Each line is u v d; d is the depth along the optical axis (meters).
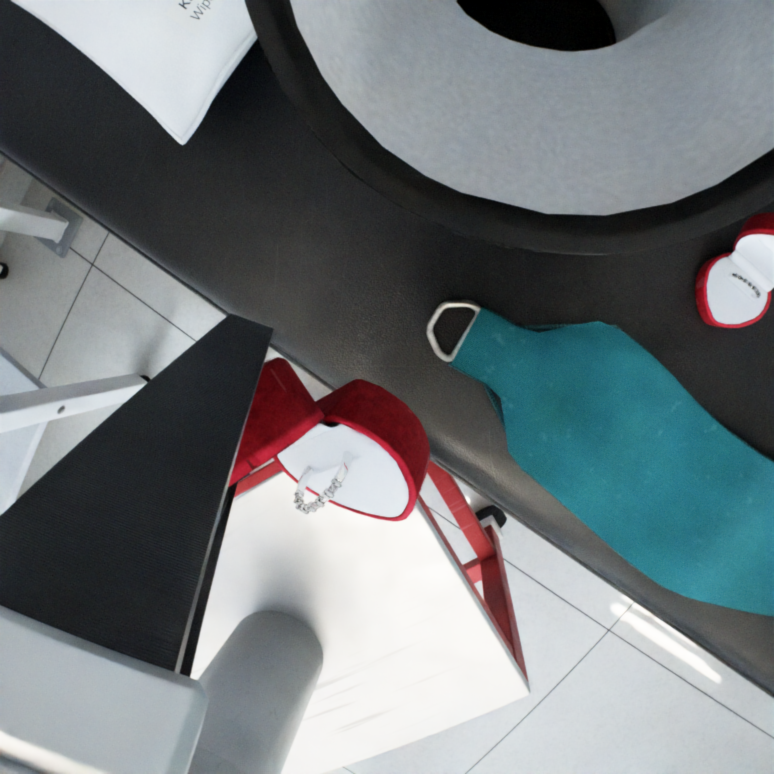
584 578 0.887
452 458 0.324
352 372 0.322
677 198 0.131
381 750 0.469
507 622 0.525
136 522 0.060
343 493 0.143
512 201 0.149
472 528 0.693
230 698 0.340
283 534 0.449
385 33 0.156
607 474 0.302
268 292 0.322
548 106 0.172
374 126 0.145
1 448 0.722
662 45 0.169
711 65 0.143
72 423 0.986
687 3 0.171
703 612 0.314
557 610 0.902
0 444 0.722
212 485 0.069
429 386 0.317
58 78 0.321
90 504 0.060
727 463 0.285
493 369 0.304
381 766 1.004
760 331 0.284
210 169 0.315
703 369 0.292
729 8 0.142
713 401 0.294
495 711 0.949
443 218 0.143
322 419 0.115
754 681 0.325
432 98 0.163
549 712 0.934
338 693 0.465
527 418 0.305
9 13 0.319
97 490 0.062
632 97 0.163
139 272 0.921
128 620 0.050
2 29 0.321
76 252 0.934
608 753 0.931
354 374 0.322
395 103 0.154
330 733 0.474
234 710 0.330
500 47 0.186
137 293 0.927
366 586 0.445
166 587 0.055
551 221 0.141
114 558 0.055
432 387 0.317
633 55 0.175
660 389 0.288
